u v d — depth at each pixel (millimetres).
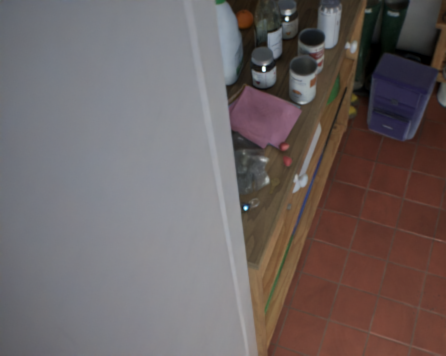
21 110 379
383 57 2360
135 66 515
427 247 2257
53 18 385
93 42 439
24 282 437
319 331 2088
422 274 2195
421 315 2106
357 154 2519
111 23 457
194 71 655
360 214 2353
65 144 440
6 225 397
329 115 2057
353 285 2181
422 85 2265
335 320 2108
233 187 945
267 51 1525
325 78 1606
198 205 807
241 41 1564
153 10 519
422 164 2476
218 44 691
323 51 1565
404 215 2340
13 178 390
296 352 2051
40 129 404
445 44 2387
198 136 728
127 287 638
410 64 2330
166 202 682
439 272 2196
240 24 1701
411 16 2677
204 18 626
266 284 1707
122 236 588
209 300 1021
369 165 2484
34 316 465
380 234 2297
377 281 2186
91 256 533
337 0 1564
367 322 2099
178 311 854
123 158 542
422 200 2376
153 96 568
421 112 2384
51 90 404
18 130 381
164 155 637
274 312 2082
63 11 393
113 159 523
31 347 474
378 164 2485
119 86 497
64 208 464
